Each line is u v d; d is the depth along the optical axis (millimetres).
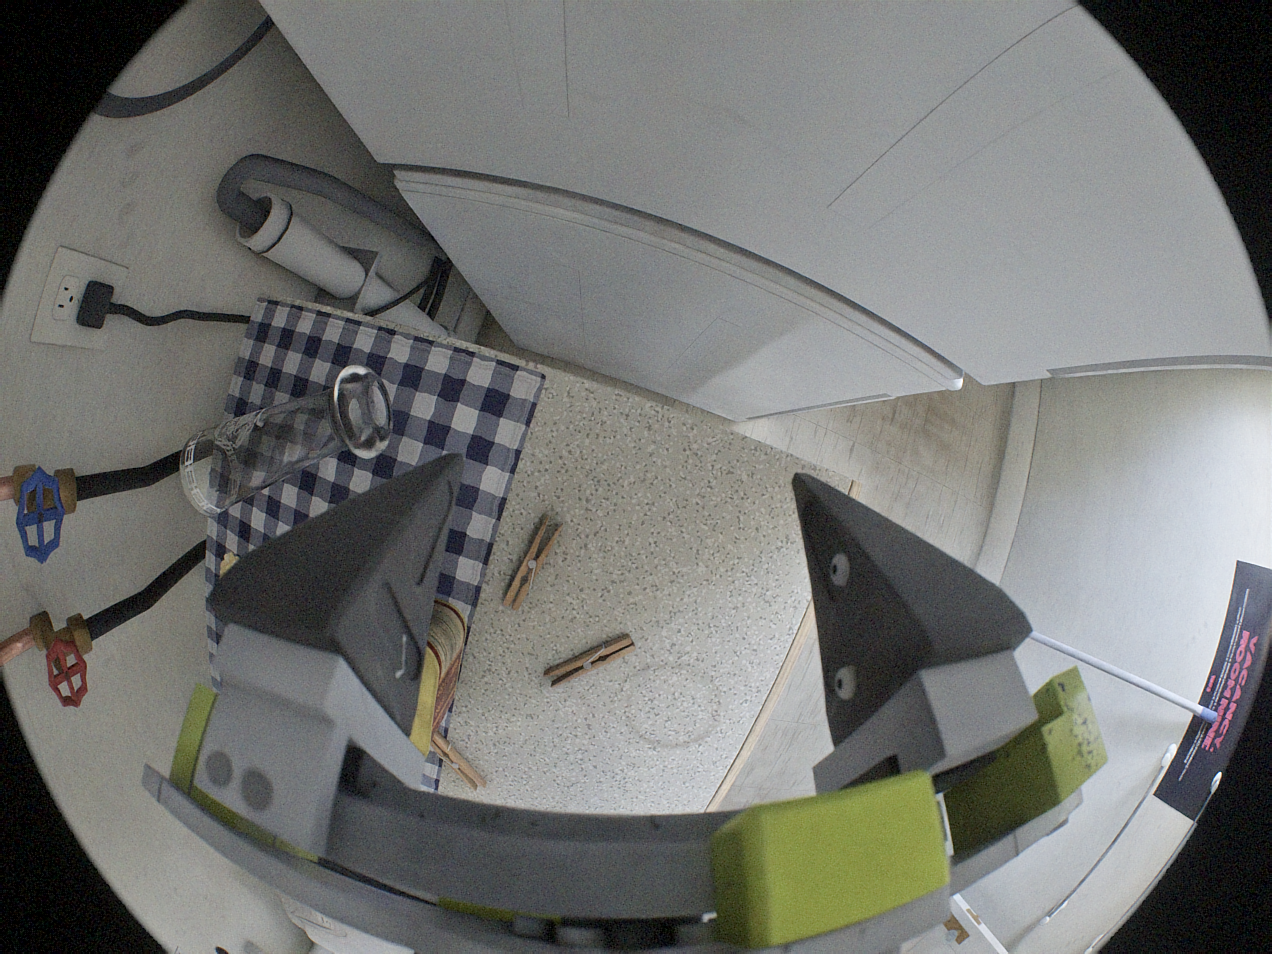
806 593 345
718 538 336
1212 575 268
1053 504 1046
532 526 324
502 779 339
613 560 331
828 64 116
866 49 96
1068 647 733
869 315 361
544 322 805
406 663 68
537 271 535
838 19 85
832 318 391
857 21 82
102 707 132
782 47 116
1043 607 975
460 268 593
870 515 85
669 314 558
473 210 385
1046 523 1062
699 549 335
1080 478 934
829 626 79
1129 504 692
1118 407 771
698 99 173
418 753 67
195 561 310
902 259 246
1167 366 118
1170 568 467
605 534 328
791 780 1366
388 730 57
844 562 75
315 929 276
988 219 158
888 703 56
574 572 329
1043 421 1153
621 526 329
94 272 91
